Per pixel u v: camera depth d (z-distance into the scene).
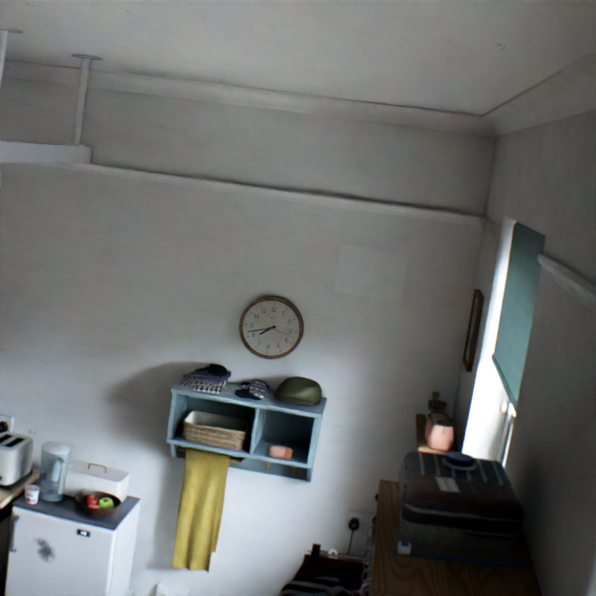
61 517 3.765
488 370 3.231
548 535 1.587
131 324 4.209
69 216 4.295
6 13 2.286
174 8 1.818
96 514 3.749
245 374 4.082
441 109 3.792
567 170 2.092
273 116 4.102
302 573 2.074
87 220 4.275
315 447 3.819
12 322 4.340
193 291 4.151
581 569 1.300
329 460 3.980
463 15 1.425
